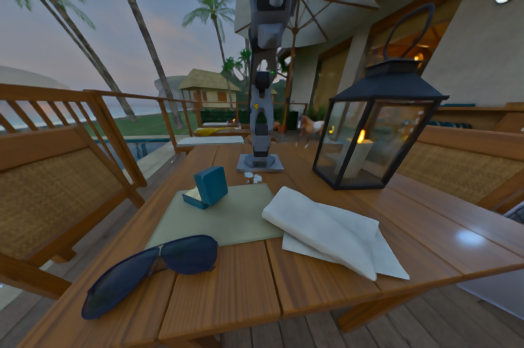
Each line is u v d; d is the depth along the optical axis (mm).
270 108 353
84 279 165
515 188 411
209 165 481
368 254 158
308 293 155
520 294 657
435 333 640
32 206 342
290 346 601
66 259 901
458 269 179
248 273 172
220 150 642
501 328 657
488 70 1602
